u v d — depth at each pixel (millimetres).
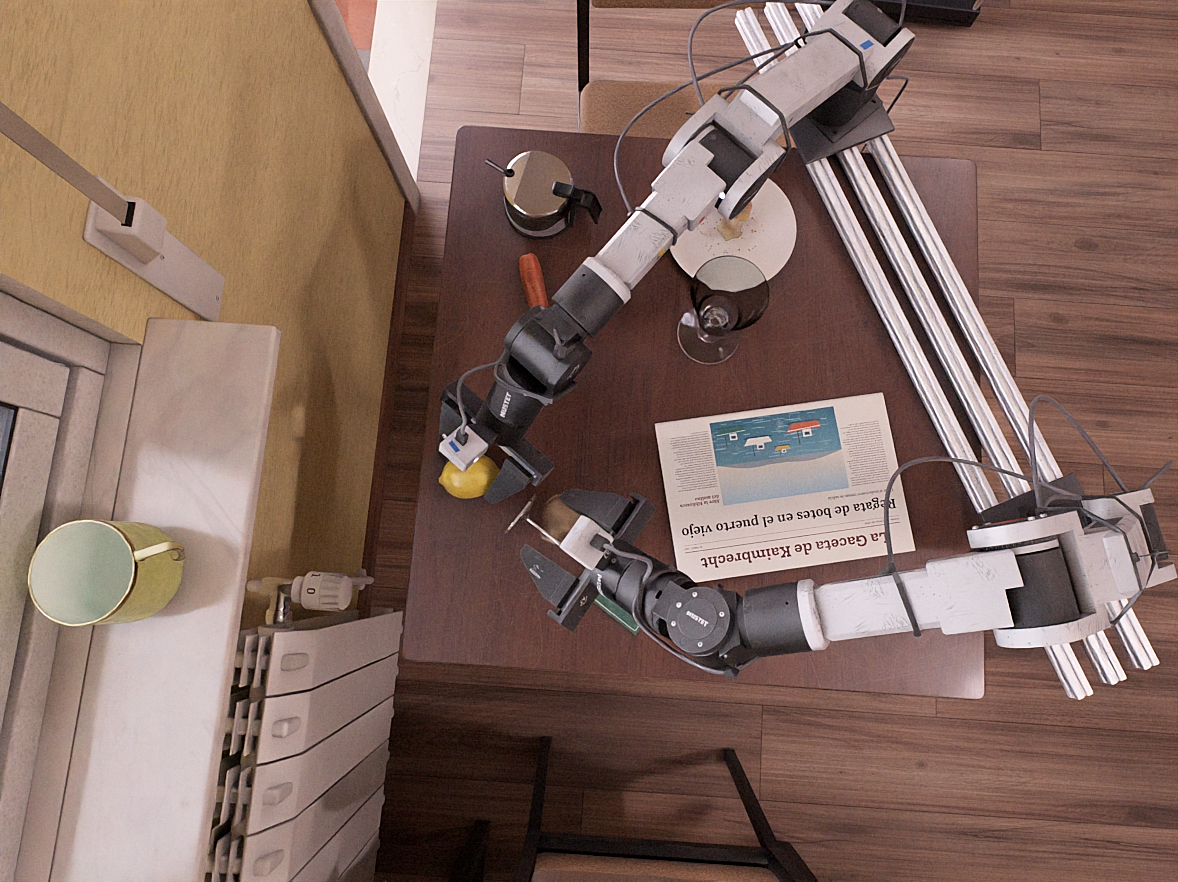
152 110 754
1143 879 1545
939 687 878
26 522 671
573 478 915
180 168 809
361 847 1268
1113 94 1836
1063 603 542
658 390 934
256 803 894
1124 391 1714
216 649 714
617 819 1554
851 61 783
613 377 936
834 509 905
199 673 710
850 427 921
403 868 1535
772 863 1129
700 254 953
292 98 1075
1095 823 1563
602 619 888
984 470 1681
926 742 1585
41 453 684
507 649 881
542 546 901
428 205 1773
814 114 954
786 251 947
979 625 550
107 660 711
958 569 558
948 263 943
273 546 1116
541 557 762
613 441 923
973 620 551
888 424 922
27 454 667
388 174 1557
